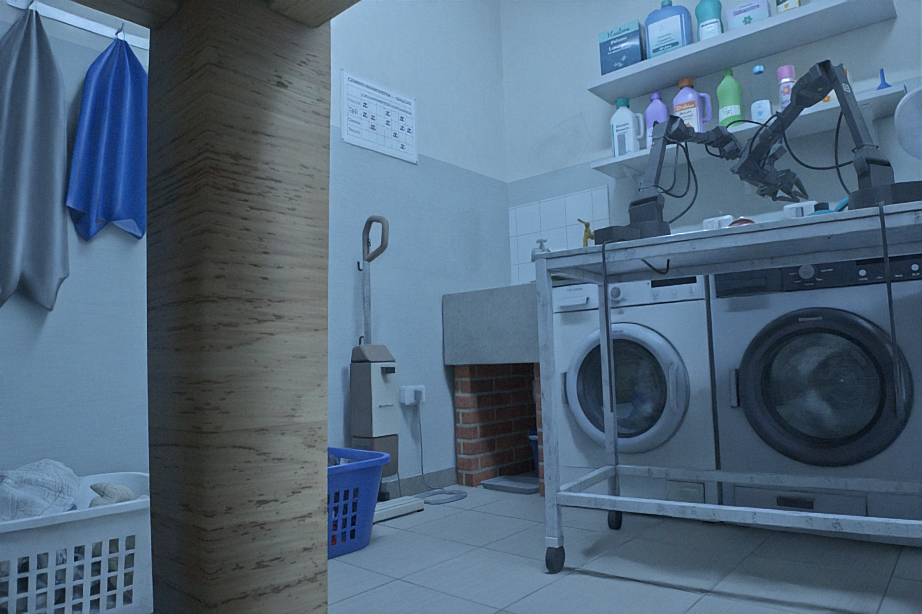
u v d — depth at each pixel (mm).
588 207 2935
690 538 1801
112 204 1718
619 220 2833
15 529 1122
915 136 1836
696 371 1971
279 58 197
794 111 1608
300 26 205
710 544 1734
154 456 194
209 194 176
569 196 3007
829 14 2115
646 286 2094
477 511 2244
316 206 205
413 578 1552
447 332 2750
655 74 2569
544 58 3152
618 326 2117
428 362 2702
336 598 1428
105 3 187
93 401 1677
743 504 1850
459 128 3002
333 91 2421
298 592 189
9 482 1231
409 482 2542
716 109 2556
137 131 1789
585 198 2948
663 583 1450
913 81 2092
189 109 185
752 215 2443
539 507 2270
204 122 178
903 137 1855
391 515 2153
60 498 1276
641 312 2106
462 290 2916
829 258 1630
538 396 2474
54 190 1589
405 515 2214
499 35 3333
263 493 183
